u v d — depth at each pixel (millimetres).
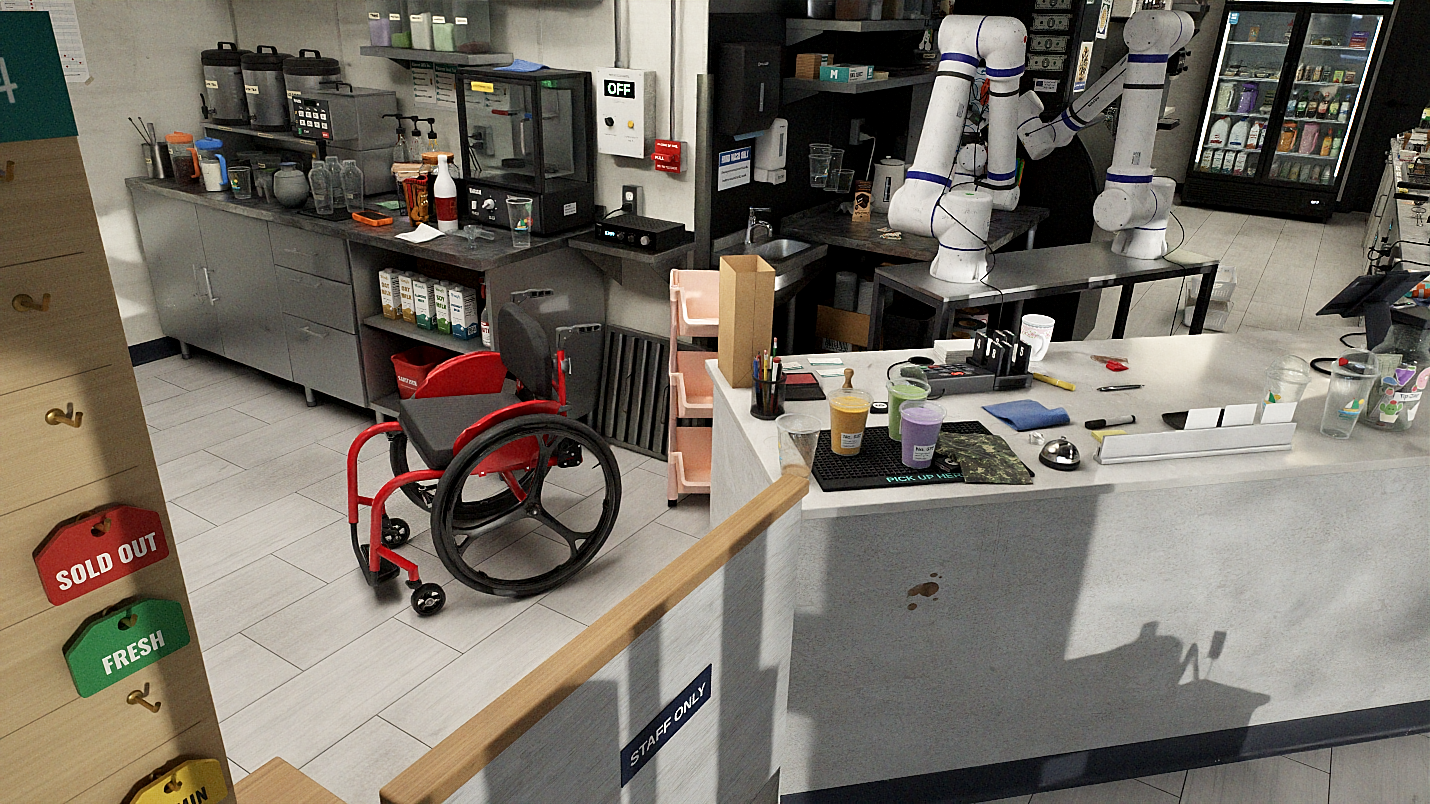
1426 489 2180
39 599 640
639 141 3451
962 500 1886
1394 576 2278
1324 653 2339
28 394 604
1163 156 9677
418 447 2849
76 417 597
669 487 3461
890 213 3317
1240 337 2833
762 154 3677
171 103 4492
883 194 4245
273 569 3078
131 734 721
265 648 2716
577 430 2871
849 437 1987
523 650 2738
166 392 4357
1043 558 2020
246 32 4618
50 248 594
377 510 2703
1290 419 2105
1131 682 2235
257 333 4192
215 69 4395
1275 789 2334
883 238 3823
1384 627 2347
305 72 4079
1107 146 4621
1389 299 2641
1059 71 4280
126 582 688
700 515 3471
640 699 1381
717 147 3475
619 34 3395
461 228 3649
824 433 2115
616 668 1301
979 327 4390
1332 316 5948
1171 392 2416
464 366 3113
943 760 2208
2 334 584
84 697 661
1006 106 3254
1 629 625
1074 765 2307
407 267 3923
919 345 3938
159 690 732
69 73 4105
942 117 3224
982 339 2431
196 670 755
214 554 3148
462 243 3439
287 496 3514
